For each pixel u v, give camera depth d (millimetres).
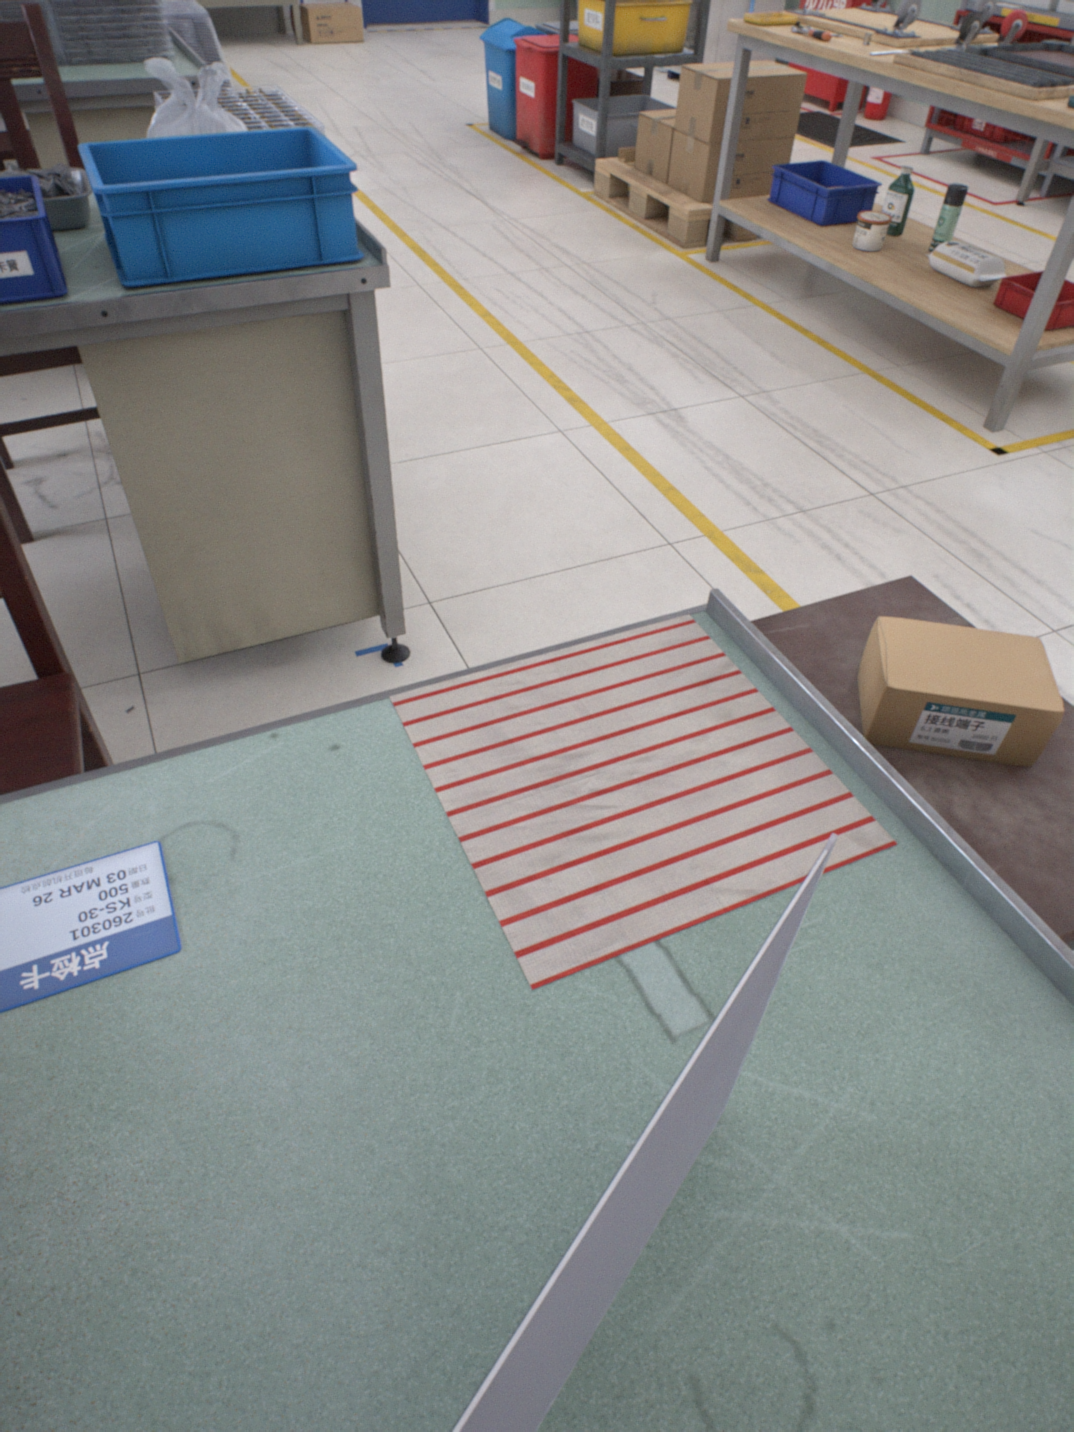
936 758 820
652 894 551
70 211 1376
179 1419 366
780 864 569
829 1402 375
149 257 1216
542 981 507
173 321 1269
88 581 2001
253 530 1567
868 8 3181
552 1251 412
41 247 1155
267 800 597
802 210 3291
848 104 3413
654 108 4438
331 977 507
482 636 1899
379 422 1489
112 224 1176
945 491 2369
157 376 1342
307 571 1665
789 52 2924
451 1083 466
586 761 628
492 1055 477
